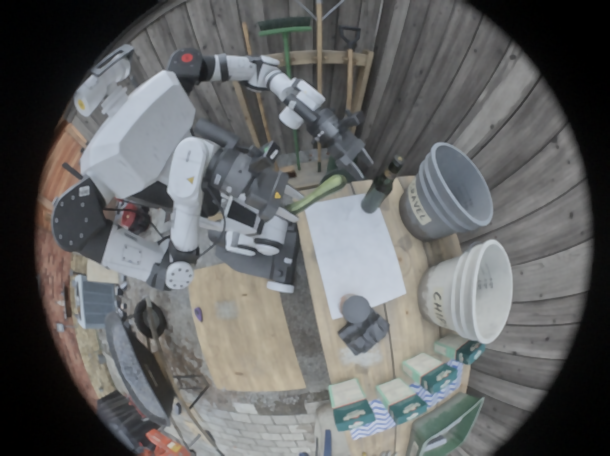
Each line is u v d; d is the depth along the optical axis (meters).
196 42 0.239
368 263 0.453
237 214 0.566
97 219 0.085
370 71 0.682
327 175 1.132
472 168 0.299
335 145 0.360
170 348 0.960
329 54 0.514
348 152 0.367
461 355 0.237
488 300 0.264
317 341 1.079
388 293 0.428
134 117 0.088
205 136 0.214
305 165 1.480
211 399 0.832
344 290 0.432
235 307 1.133
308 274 0.444
